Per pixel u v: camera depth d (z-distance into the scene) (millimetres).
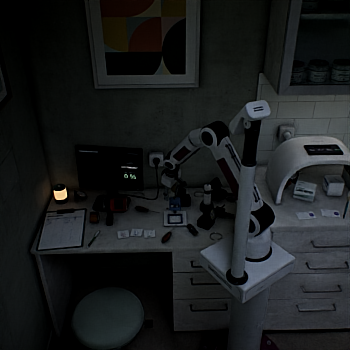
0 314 1661
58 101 2125
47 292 2188
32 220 2064
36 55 1993
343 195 2096
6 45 1771
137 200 2336
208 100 2144
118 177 2223
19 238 1883
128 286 2736
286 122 2215
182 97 2131
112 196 2303
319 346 2345
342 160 1892
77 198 2355
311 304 2207
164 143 2276
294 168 1908
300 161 1914
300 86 1775
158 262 2771
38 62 2012
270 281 1677
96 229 2117
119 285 2744
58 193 2266
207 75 2071
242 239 1496
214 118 2201
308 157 1920
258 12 1912
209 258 1728
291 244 1965
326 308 2228
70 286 2654
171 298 2648
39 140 2198
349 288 2146
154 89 2103
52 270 2260
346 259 2030
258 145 2287
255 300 1811
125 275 2815
